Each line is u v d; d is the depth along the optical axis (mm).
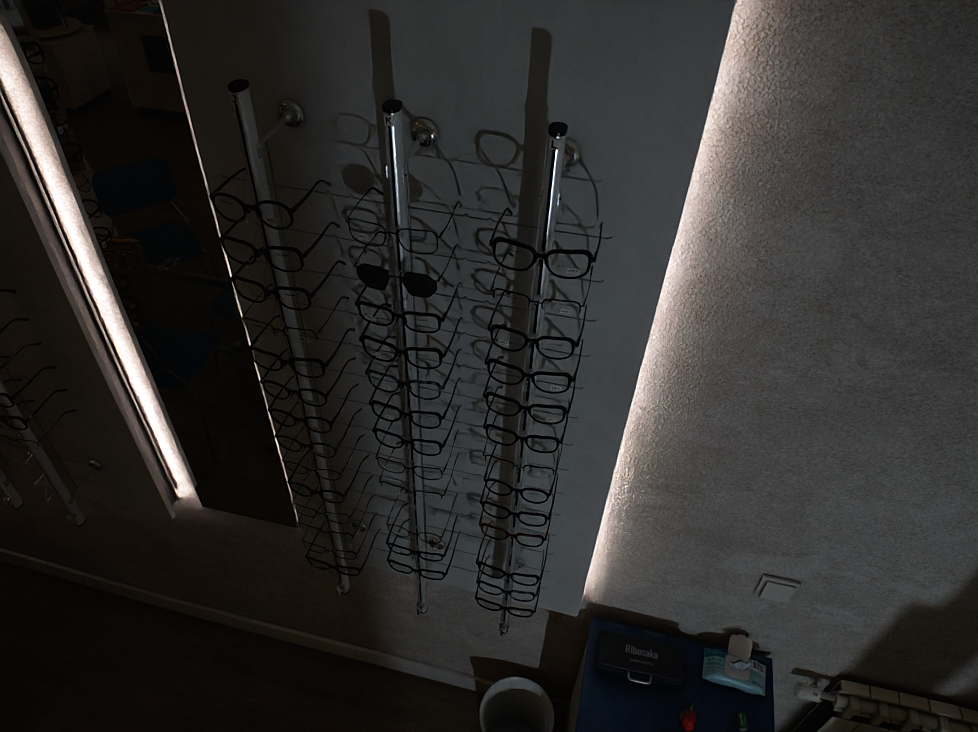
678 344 1302
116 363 1709
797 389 1308
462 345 1312
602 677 1884
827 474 1438
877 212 1047
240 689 2557
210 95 1080
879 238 1073
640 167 995
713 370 1325
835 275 1134
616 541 1771
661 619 1970
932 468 1359
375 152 1079
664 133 954
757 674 1859
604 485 1492
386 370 1309
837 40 904
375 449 1601
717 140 1033
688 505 1609
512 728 2485
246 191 1189
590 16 877
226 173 1174
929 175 990
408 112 1022
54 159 1357
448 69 965
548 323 1226
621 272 1120
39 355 1666
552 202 905
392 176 937
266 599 2513
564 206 1064
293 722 2480
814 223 1083
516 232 1115
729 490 1541
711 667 1876
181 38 1025
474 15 909
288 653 2664
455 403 1428
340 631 2548
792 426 1373
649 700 1843
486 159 1042
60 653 2617
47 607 2750
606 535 1764
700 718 1813
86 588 2820
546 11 885
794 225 1093
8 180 1302
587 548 1666
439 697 2566
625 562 1824
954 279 1087
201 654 2646
